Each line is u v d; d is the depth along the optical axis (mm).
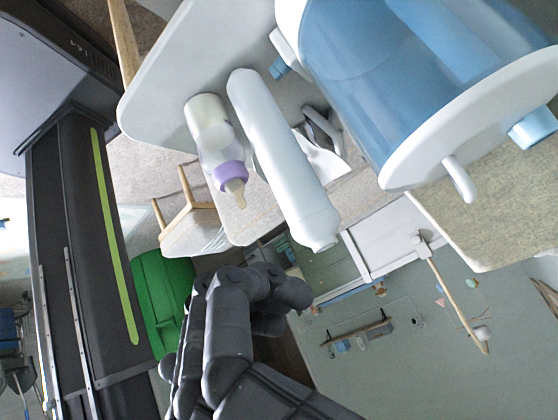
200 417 61
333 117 526
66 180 562
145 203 1608
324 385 3114
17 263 1548
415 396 2533
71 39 554
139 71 313
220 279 83
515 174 293
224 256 3330
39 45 487
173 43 289
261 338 5985
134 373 439
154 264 2194
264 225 901
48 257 529
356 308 2960
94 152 621
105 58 653
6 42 457
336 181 780
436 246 1283
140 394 443
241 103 325
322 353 3159
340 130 453
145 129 382
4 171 696
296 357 6038
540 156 287
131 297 521
